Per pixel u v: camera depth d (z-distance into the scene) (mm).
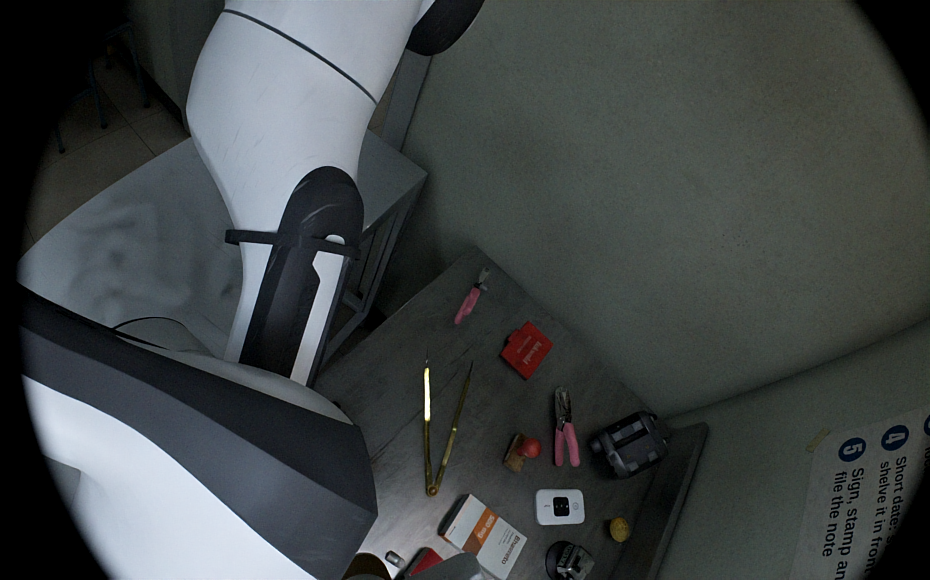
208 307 624
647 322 876
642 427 771
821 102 487
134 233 623
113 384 89
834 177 527
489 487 687
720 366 829
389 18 229
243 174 209
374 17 221
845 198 532
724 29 507
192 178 710
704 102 577
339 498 119
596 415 843
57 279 537
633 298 861
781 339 715
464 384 755
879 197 502
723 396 868
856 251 560
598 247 838
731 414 811
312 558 114
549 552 669
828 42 442
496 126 810
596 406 854
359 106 245
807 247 603
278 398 124
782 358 734
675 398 956
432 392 725
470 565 281
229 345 219
